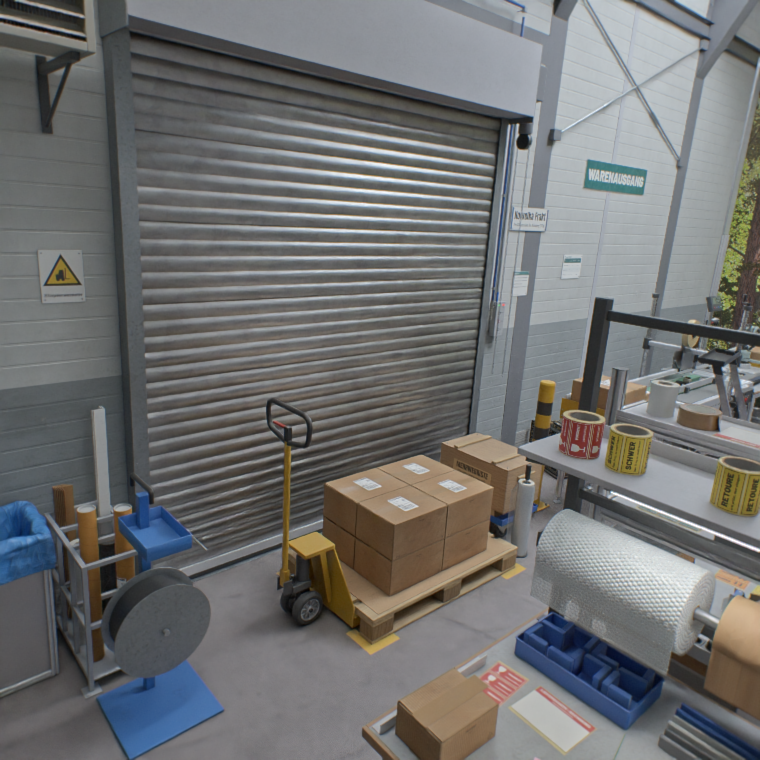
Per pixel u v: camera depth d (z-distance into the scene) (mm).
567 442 1654
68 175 2770
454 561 3615
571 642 1930
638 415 1871
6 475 2893
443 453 4487
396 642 3168
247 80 3106
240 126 3141
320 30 3060
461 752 1492
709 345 8079
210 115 3023
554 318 5626
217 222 3174
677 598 1495
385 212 3892
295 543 3229
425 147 3985
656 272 6725
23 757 2424
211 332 3303
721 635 1436
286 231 3453
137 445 3157
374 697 2805
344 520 3513
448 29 3595
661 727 1648
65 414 3000
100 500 2983
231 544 3710
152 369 3133
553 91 4849
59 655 2955
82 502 3157
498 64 3930
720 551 1627
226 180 3153
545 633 1912
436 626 3309
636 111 5703
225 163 3129
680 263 7060
